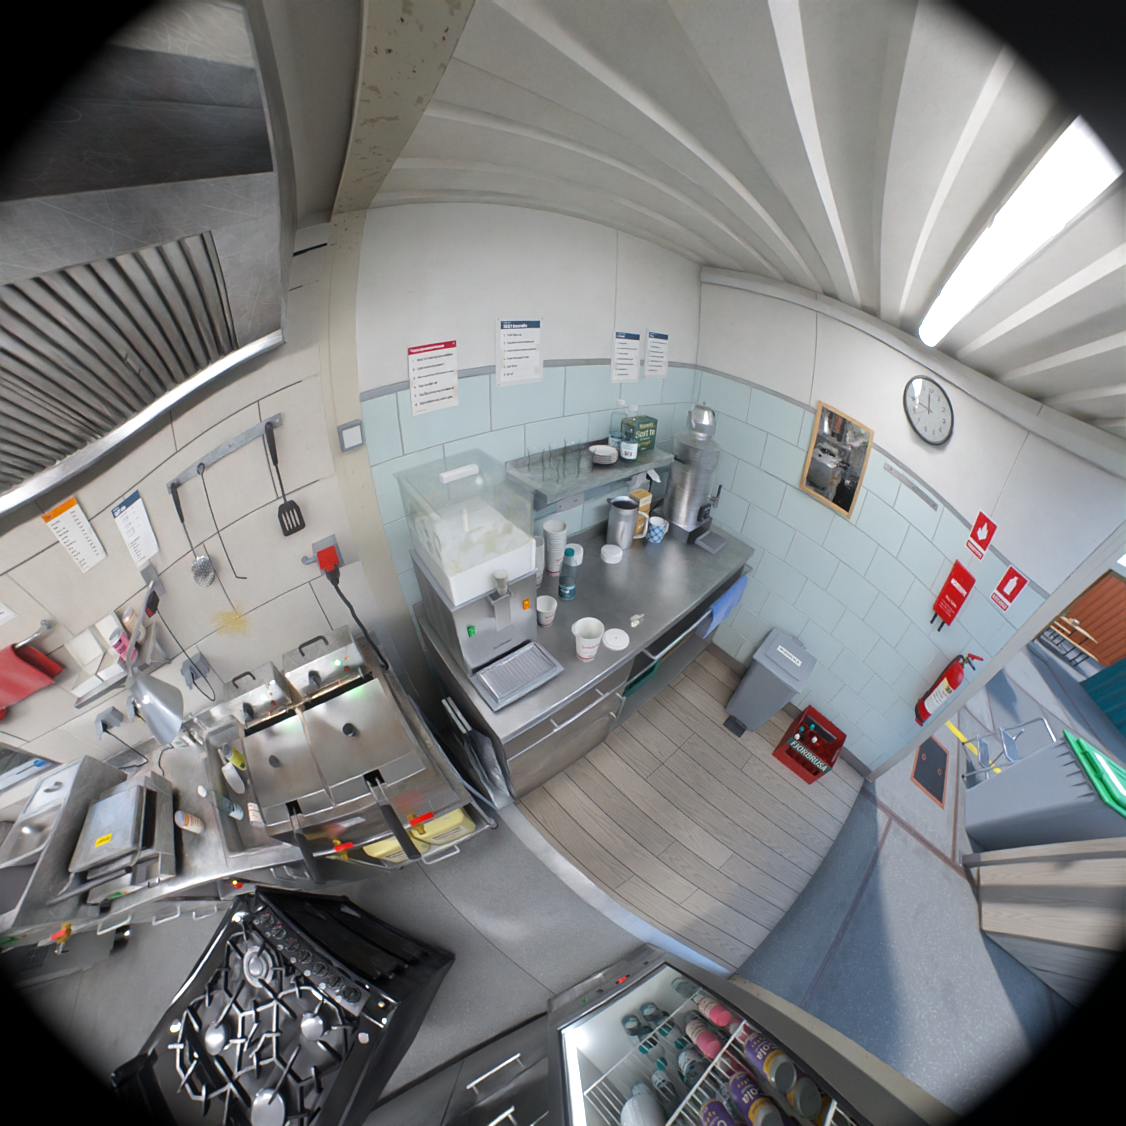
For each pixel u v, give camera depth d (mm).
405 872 1048
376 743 661
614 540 1616
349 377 722
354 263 502
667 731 1823
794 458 1353
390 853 839
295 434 696
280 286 267
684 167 248
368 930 489
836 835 940
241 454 594
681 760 1665
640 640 1226
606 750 1745
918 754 1068
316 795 508
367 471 909
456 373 917
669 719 1886
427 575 963
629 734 1821
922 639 873
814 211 204
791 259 563
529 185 450
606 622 1293
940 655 743
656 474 1682
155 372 183
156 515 398
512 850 1262
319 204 253
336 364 674
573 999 400
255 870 335
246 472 631
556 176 407
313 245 367
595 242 858
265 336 415
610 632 1242
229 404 489
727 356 1394
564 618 1304
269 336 409
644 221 700
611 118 131
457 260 681
